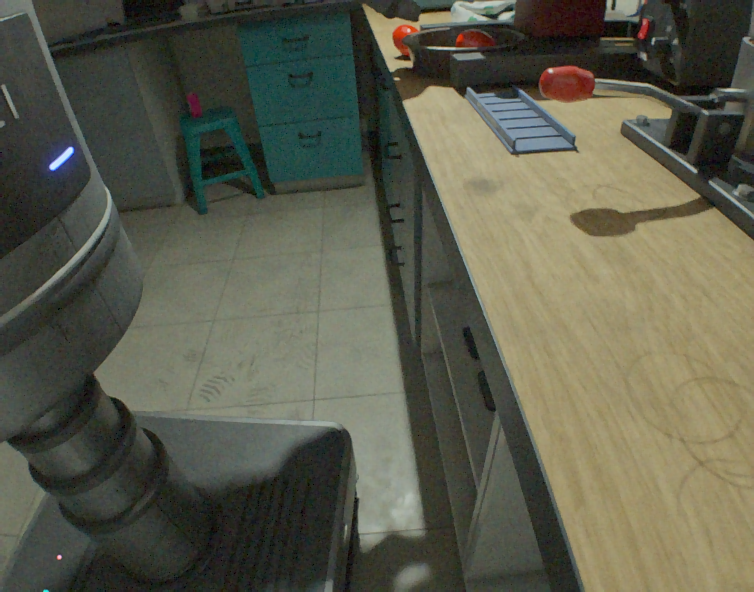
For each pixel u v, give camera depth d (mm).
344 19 1829
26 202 290
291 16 1777
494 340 242
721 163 351
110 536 568
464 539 878
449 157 434
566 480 177
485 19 884
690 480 169
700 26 438
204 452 892
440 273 1097
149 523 596
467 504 934
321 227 2094
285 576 696
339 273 1799
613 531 158
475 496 946
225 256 1972
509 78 586
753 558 139
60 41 1910
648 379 211
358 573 939
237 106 2578
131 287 425
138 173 2231
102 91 1956
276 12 1764
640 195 350
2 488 1141
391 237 1973
